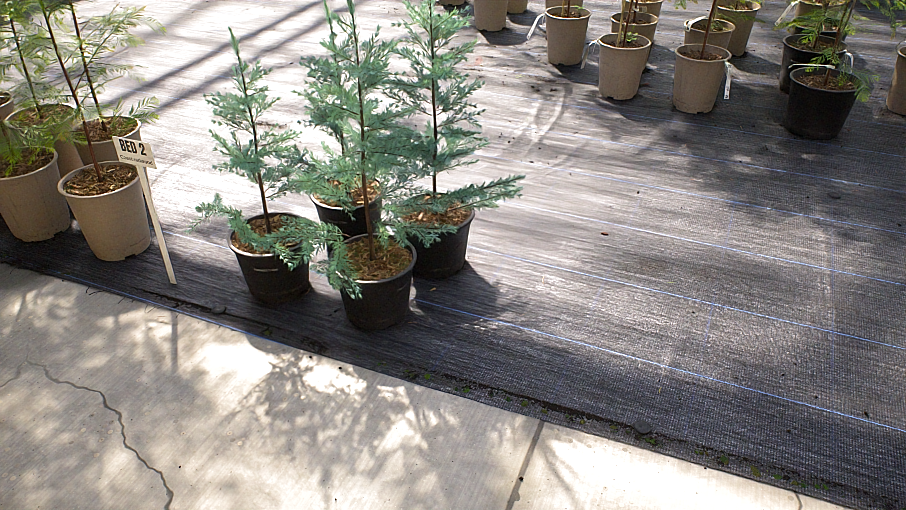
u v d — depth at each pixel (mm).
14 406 1356
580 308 1589
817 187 2041
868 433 1284
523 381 1399
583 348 1477
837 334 1508
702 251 1774
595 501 1169
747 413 1326
